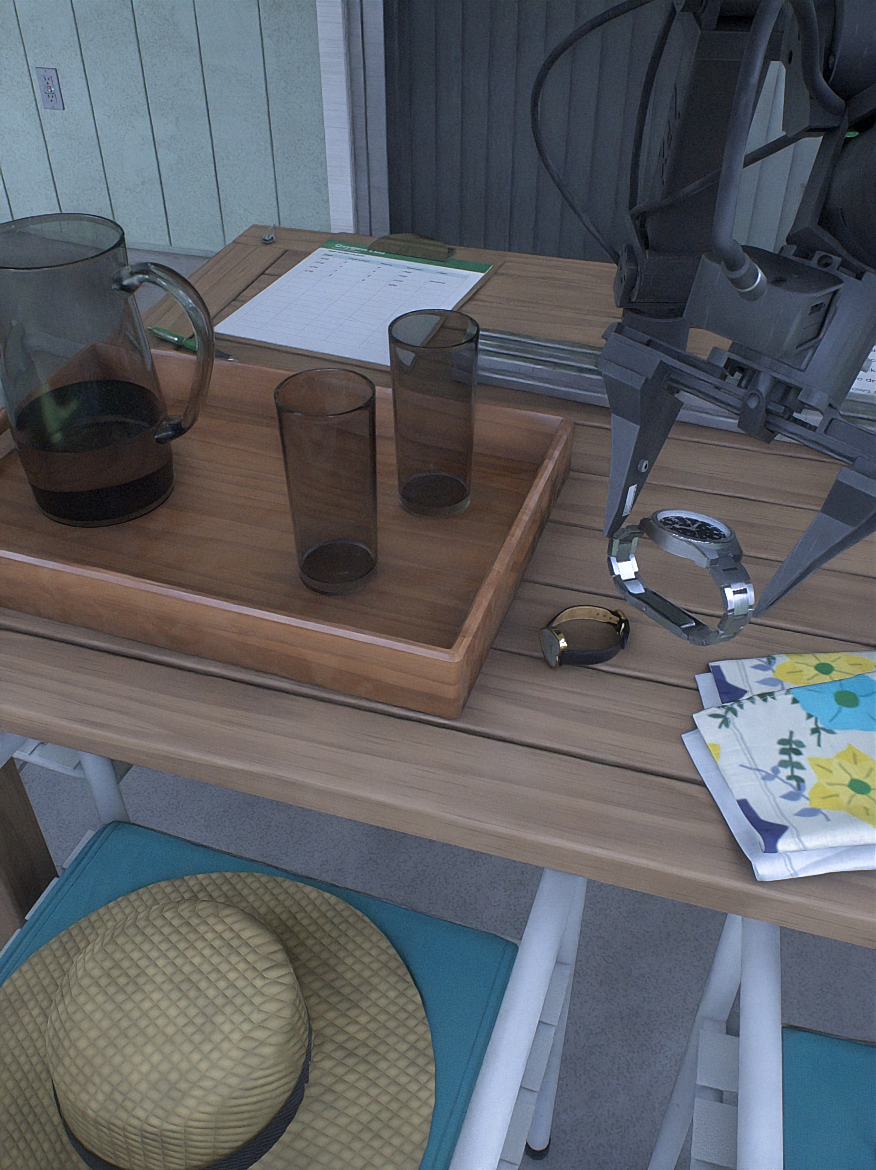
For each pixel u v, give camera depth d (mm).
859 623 731
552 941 674
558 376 970
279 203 3010
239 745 643
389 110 2796
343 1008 777
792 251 453
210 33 2770
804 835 570
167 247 3215
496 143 2928
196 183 3049
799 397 442
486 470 873
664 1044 1250
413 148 3007
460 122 2760
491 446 885
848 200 408
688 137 734
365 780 621
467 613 662
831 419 461
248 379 928
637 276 865
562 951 876
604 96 2616
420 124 2795
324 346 1063
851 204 406
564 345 1005
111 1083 632
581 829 593
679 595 756
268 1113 673
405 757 636
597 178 2905
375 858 1462
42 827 1505
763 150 637
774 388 467
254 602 739
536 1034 838
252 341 1075
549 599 754
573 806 606
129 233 3220
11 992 797
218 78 2838
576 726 655
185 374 948
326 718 661
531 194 2822
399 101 2774
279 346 1066
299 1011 699
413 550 786
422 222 2961
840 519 445
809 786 606
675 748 641
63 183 3181
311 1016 759
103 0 2800
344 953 818
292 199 2991
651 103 2593
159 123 2969
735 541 474
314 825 1507
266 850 1473
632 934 1367
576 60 2584
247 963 693
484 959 831
